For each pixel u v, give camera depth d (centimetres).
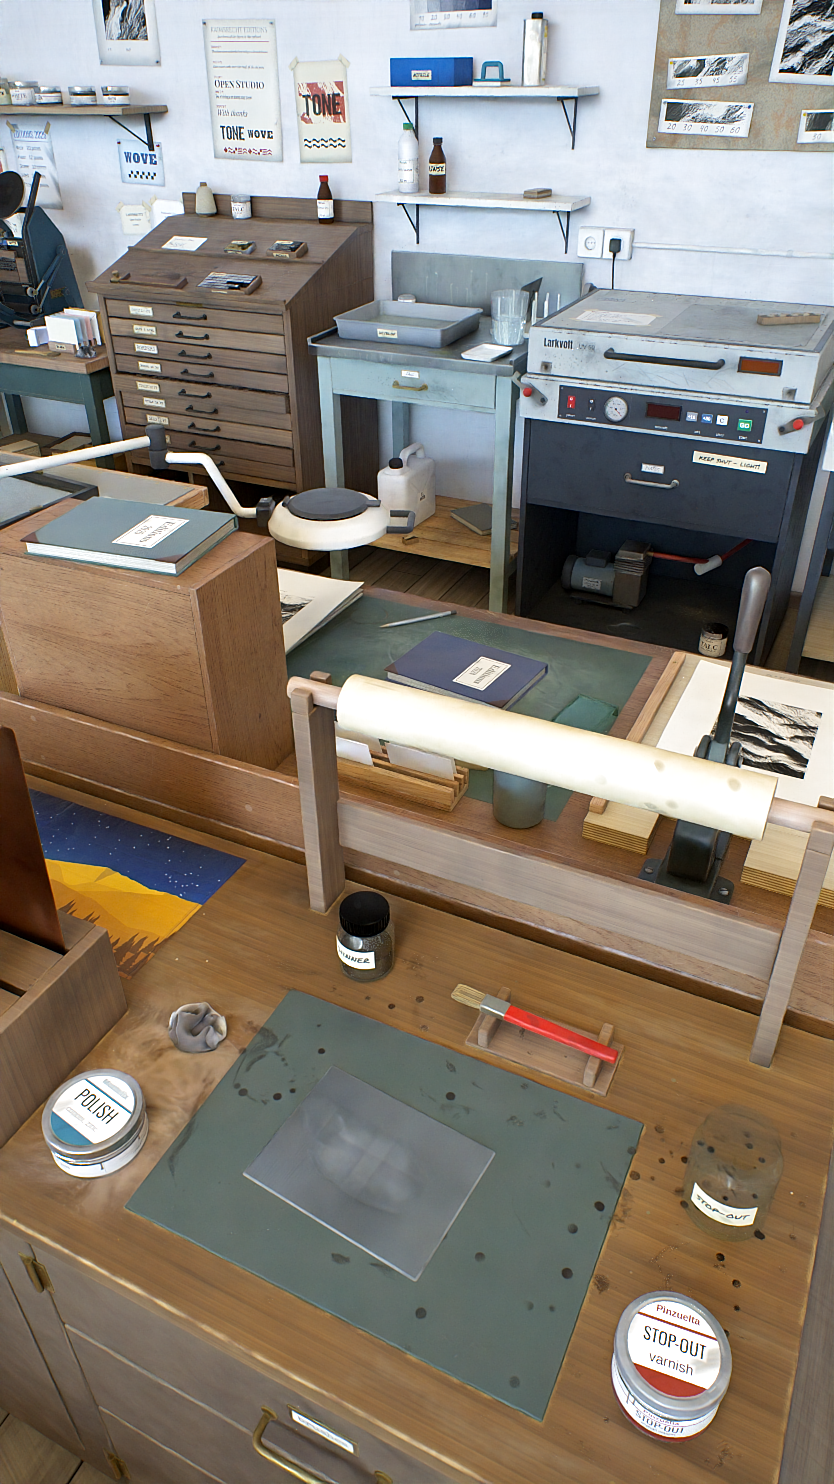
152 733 144.9
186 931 125.9
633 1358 78.4
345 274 351.3
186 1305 88.2
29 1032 100.6
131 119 381.0
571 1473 77.5
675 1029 112.6
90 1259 91.6
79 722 147.9
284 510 164.0
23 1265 103.2
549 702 171.4
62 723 149.8
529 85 305.4
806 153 294.0
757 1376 83.0
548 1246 91.8
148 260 358.2
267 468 362.9
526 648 187.0
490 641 189.4
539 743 100.0
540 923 127.2
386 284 370.2
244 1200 95.8
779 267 311.9
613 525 366.2
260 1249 91.8
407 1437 79.6
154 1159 99.9
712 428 275.2
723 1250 91.8
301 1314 87.5
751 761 151.4
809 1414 148.7
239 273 335.5
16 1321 114.5
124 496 212.3
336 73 339.8
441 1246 91.9
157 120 376.6
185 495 212.7
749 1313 87.2
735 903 130.6
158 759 144.1
